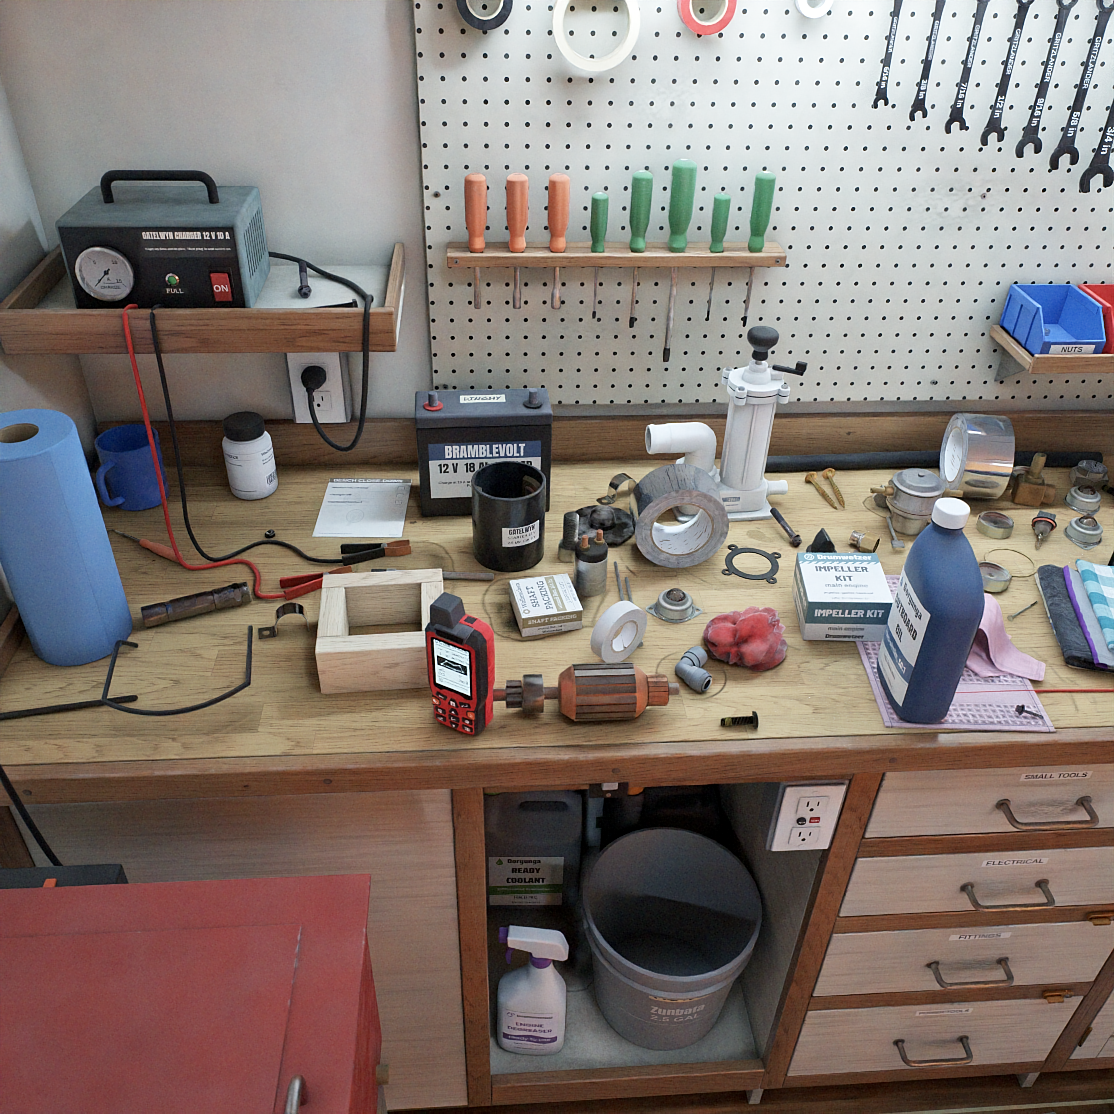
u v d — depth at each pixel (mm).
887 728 1081
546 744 1051
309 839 1140
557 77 1199
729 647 1138
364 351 1159
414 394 1459
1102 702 1122
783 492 1418
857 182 1298
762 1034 1540
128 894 894
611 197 1287
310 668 1136
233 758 1025
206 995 817
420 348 1417
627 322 1390
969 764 1084
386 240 1323
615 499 1428
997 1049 1540
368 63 1197
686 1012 1483
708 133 1249
